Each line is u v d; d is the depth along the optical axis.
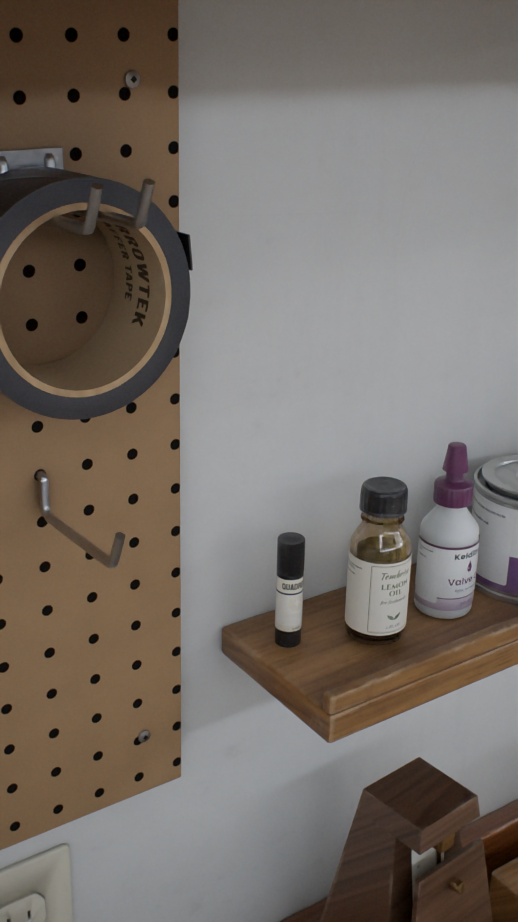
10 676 0.594
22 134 0.504
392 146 0.655
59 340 0.547
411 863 0.729
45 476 0.561
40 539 0.578
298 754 0.780
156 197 0.552
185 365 0.622
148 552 0.620
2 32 0.484
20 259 0.522
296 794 0.793
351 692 0.620
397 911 0.728
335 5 0.602
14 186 0.471
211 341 0.627
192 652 0.693
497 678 0.885
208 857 0.762
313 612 0.716
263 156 0.607
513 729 0.921
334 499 0.720
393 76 0.639
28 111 0.502
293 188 0.625
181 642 0.686
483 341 0.752
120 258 0.530
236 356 0.640
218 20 0.566
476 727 0.891
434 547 0.695
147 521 0.613
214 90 0.577
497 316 0.752
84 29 0.504
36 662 0.601
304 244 0.641
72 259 0.537
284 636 0.676
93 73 0.513
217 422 0.647
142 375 0.509
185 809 0.734
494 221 0.721
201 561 0.674
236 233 0.613
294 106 0.608
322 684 0.644
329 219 0.646
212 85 0.576
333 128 0.627
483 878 0.749
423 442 0.750
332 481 0.714
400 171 0.664
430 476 0.765
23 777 0.621
